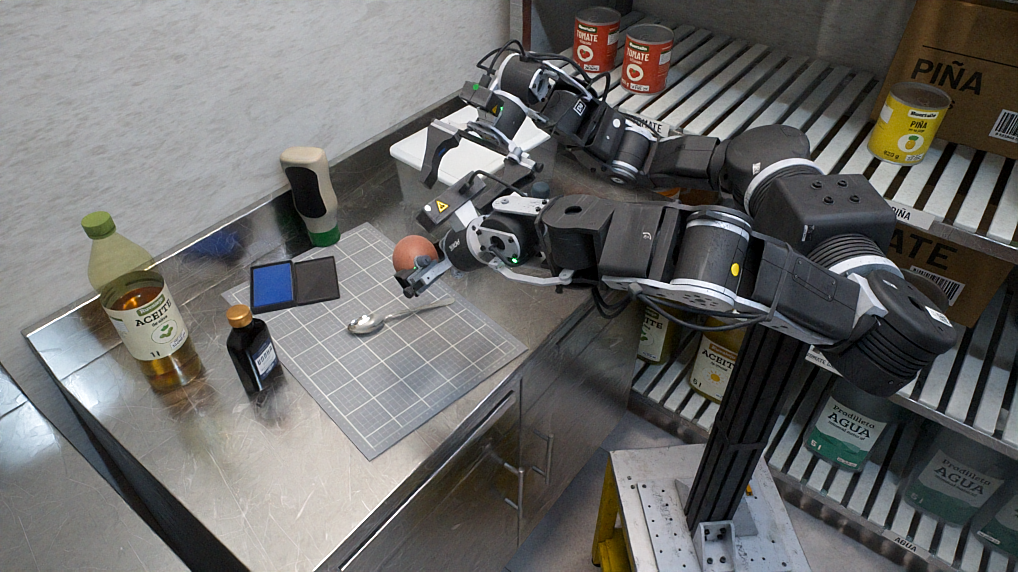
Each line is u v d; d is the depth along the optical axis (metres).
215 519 0.840
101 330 1.023
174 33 0.948
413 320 1.097
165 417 0.955
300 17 1.101
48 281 0.951
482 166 1.209
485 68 0.941
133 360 1.034
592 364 1.423
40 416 0.956
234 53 1.034
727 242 0.587
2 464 0.897
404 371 1.016
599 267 0.628
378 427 0.940
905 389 1.351
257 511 0.848
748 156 0.872
